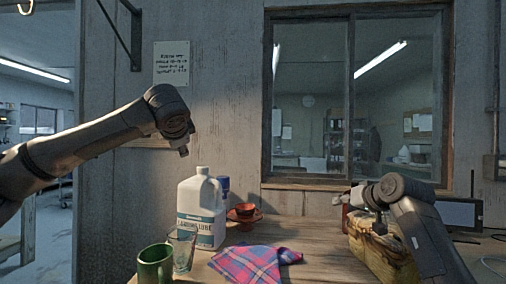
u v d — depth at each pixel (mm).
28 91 3951
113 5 988
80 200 1004
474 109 833
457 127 839
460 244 665
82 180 1003
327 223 813
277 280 441
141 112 320
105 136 300
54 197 3628
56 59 2836
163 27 963
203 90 944
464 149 836
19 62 2965
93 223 997
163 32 963
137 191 975
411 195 354
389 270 447
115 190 986
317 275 497
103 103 993
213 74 939
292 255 546
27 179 258
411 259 430
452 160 845
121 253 983
